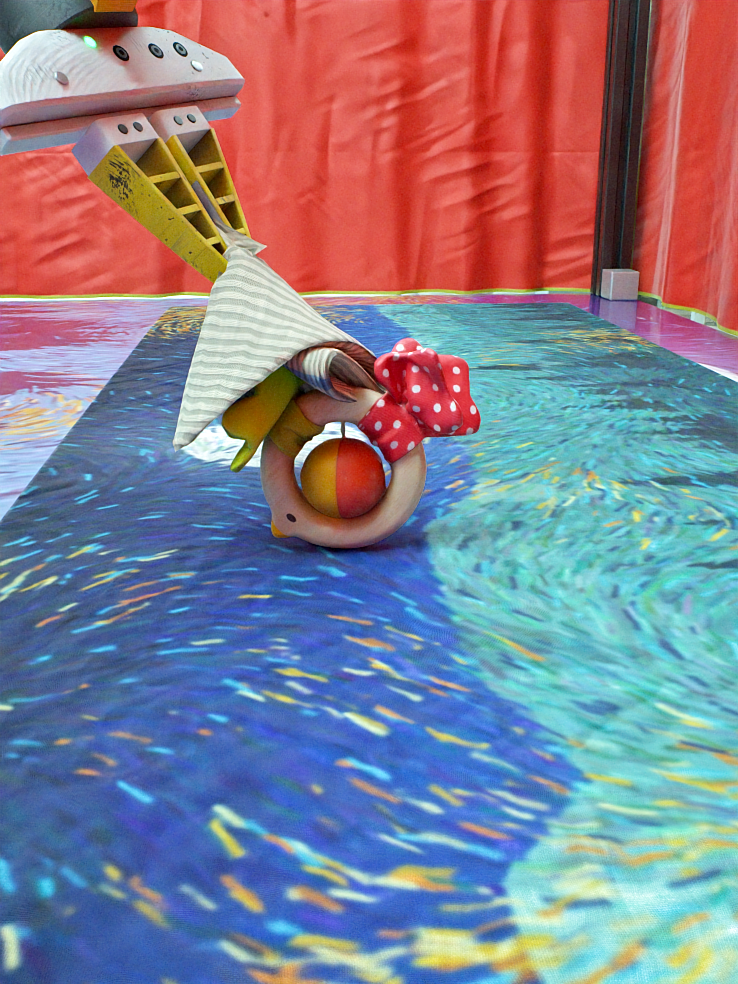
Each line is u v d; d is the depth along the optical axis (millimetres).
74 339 972
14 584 397
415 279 1317
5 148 353
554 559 422
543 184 1296
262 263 399
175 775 272
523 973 204
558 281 1339
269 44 1195
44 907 223
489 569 411
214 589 392
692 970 205
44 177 1228
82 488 516
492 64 1237
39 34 369
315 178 1261
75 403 707
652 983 202
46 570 411
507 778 270
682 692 314
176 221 392
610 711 304
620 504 490
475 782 269
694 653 340
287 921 219
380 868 236
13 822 252
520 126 1260
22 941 213
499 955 209
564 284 1339
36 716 301
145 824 252
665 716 301
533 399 712
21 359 871
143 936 214
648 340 954
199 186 408
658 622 363
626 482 524
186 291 1304
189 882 231
